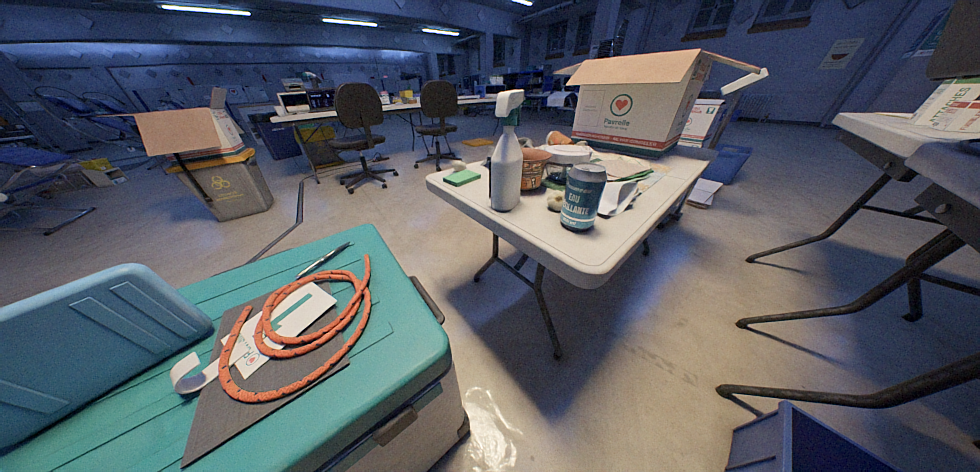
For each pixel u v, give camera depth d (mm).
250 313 358
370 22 9313
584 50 8789
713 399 602
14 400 201
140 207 2071
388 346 311
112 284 236
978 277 906
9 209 1743
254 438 222
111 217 1890
